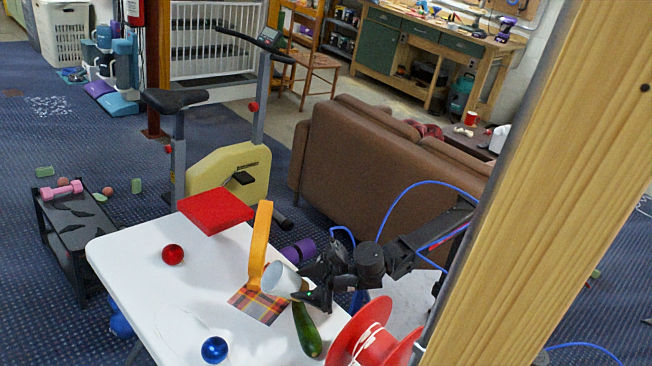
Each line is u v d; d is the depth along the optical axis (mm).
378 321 980
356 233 2407
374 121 2271
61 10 3817
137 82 3504
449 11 4961
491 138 3347
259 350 1015
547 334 371
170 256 1156
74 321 1821
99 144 3042
